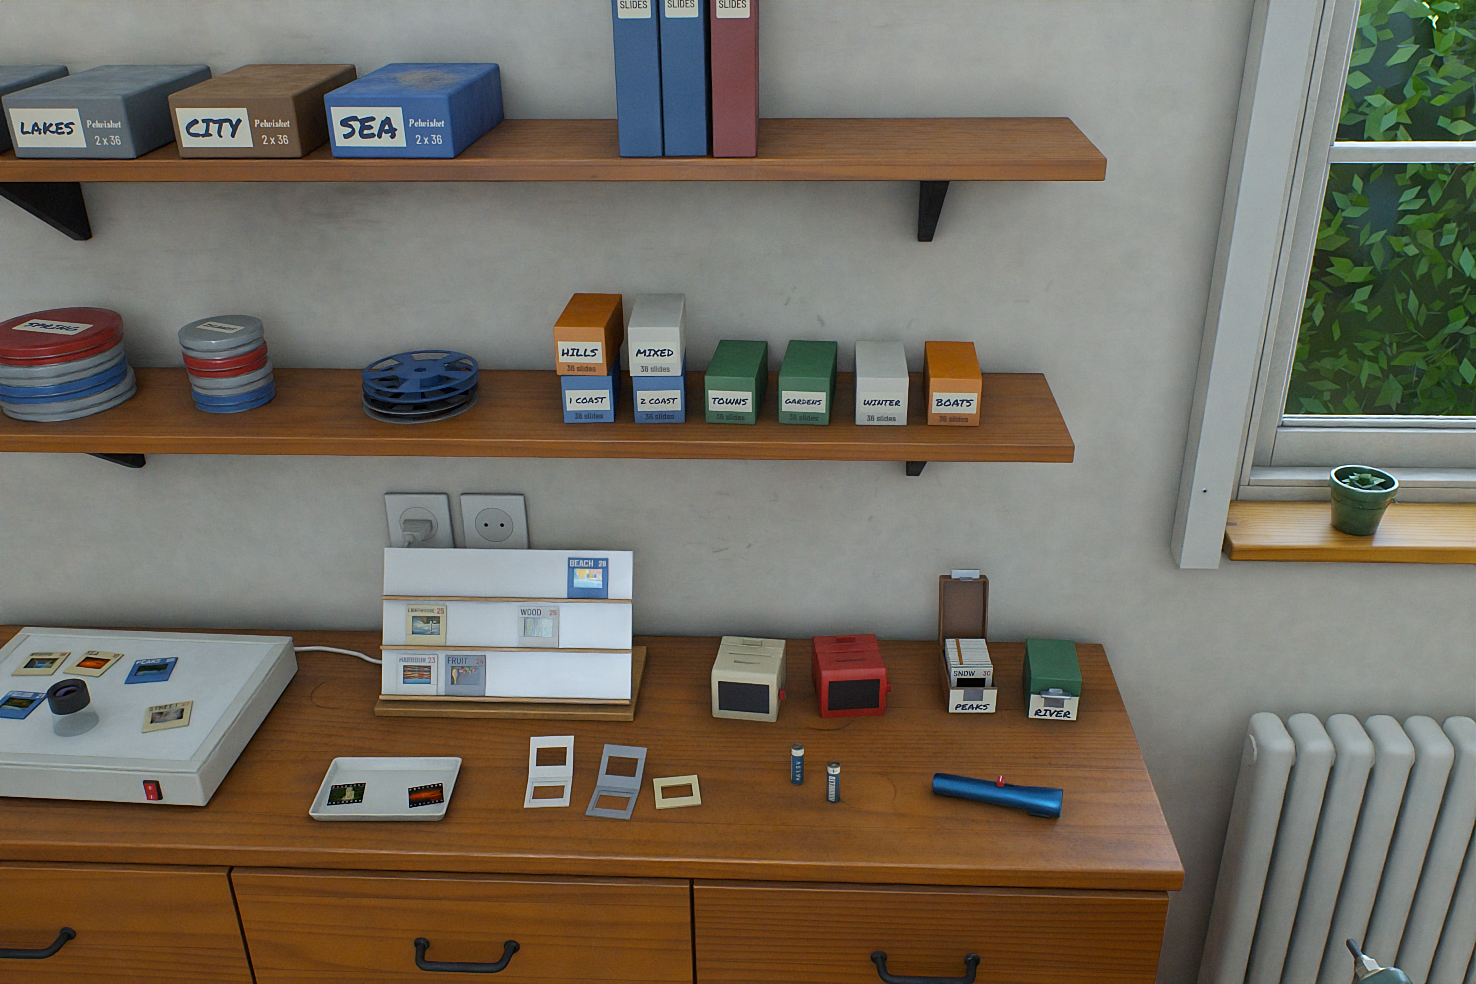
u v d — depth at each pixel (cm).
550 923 141.2
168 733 148.9
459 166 128.1
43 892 143.1
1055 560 169.7
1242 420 154.4
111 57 147.3
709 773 149.9
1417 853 172.3
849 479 166.1
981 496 166.2
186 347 145.7
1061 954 139.4
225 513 173.0
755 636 177.3
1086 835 139.7
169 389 155.5
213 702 154.2
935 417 142.4
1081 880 135.8
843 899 137.5
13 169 130.6
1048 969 140.5
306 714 161.1
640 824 142.2
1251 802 171.4
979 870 135.9
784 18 141.7
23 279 159.7
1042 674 156.3
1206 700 178.2
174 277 158.6
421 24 144.0
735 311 156.9
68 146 129.5
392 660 161.4
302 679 167.9
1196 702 178.4
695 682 166.2
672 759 152.3
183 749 146.2
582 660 160.2
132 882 141.7
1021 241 151.3
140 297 160.0
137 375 159.8
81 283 159.6
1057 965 140.1
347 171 128.9
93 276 159.1
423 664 160.9
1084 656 170.3
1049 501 166.0
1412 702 176.6
